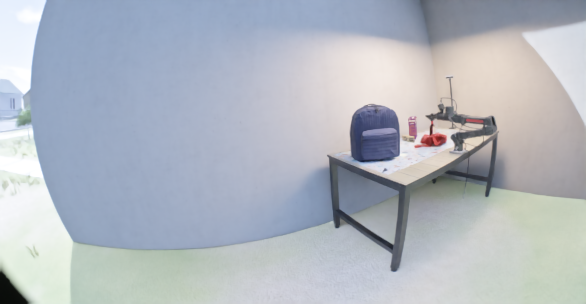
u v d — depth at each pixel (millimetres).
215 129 1277
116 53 993
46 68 677
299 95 1561
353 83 1785
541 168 1123
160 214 1006
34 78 605
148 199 990
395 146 1241
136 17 1061
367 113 1299
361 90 1817
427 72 2287
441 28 2195
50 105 690
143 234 898
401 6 2198
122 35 1014
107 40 957
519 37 1371
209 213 1171
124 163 956
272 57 1492
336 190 1488
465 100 1989
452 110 1220
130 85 1037
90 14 874
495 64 1646
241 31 1403
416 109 2140
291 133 1508
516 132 1434
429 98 2266
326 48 1696
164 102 1140
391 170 1060
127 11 1025
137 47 1068
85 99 861
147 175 1022
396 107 1997
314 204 1532
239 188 1297
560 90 1032
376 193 1822
